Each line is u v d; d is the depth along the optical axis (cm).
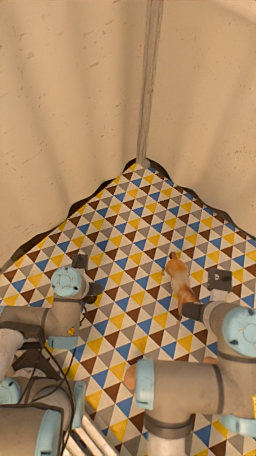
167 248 101.1
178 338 86.4
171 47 77.9
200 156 97.3
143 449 73.2
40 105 67.2
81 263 73.2
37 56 58.4
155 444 36.3
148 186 114.4
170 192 113.1
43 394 55.2
